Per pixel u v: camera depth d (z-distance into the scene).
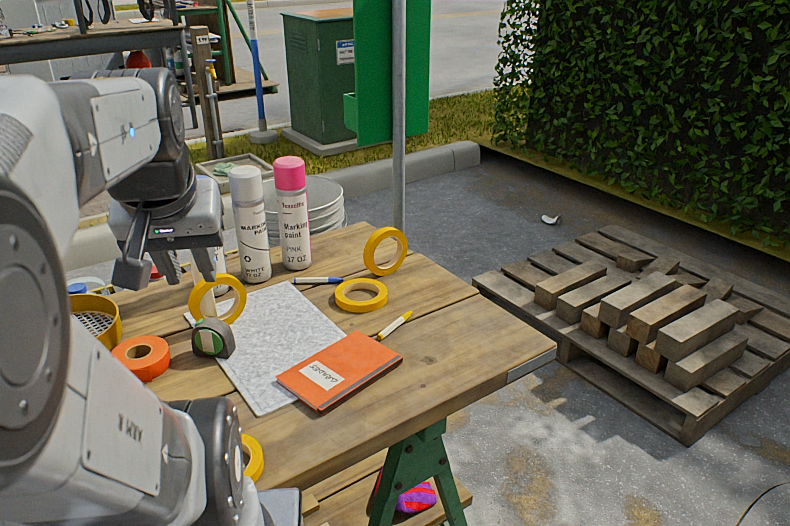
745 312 2.356
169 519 0.382
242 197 1.232
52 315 0.206
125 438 0.300
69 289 1.482
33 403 0.188
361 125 1.886
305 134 4.359
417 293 1.298
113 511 0.308
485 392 1.065
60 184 0.250
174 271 0.629
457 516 1.297
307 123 4.284
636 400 2.183
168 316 1.220
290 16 4.020
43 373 0.196
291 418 0.964
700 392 2.035
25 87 0.241
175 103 0.466
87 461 0.251
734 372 2.319
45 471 0.220
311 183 1.945
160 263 0.611
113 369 0.291
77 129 0.273
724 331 2.163
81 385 0.252
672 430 2.049
